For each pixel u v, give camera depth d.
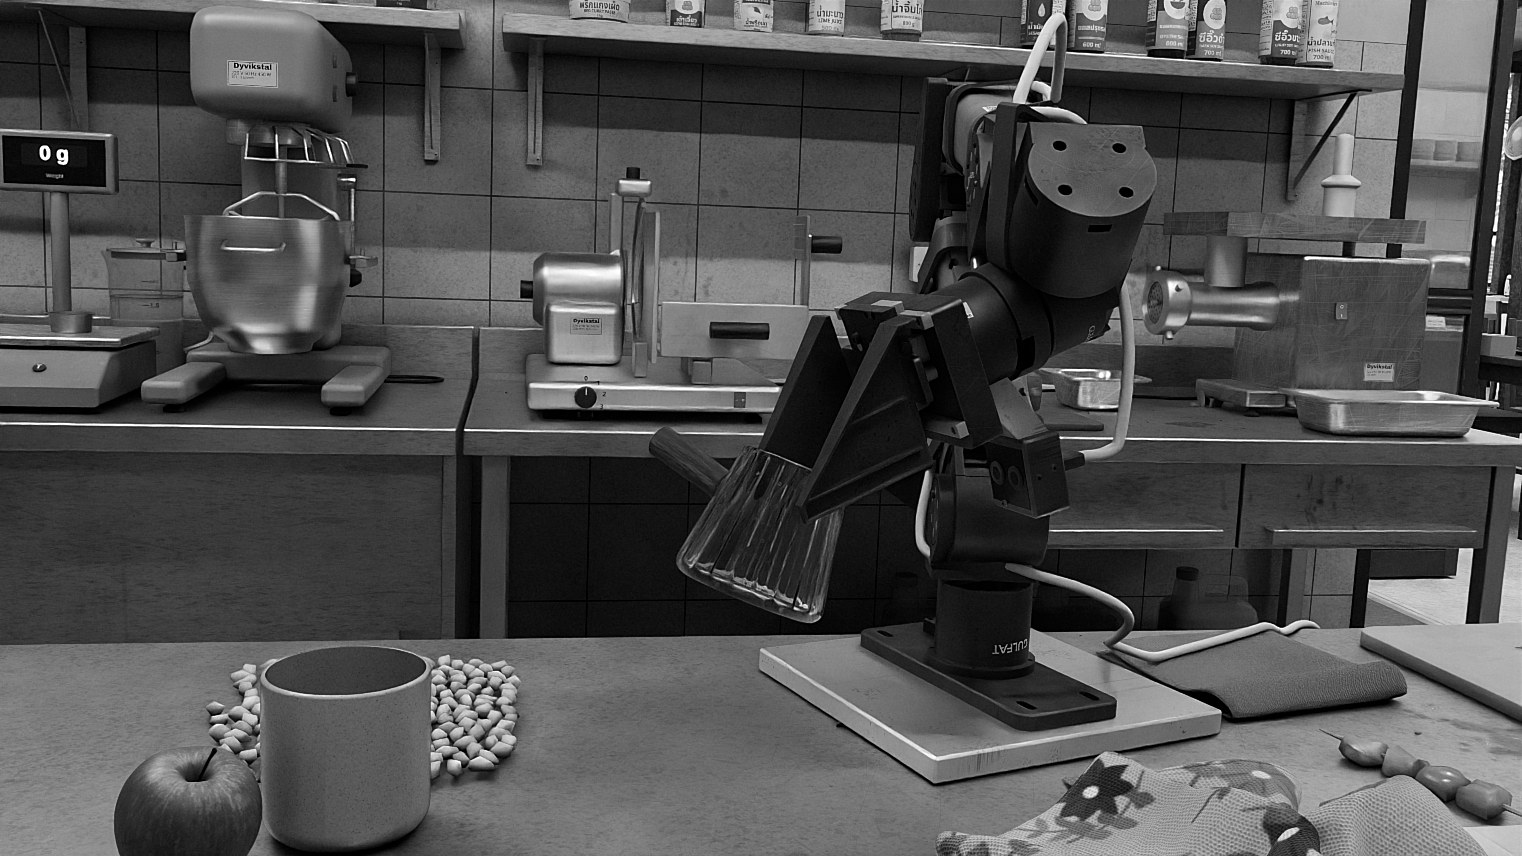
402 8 2.309
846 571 2.862
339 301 2.159
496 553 2.063
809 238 2.212
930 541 0.881
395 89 2.580
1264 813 0.623
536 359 2.437
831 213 2.754
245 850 0.602
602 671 0.934
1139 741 0.825
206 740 0.785
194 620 2.019
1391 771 0.794
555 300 2.365
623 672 0.934
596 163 2.662
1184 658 0.980
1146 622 2.995
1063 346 0.708
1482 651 1.023
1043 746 0.791
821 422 0.720
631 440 2.048
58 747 0.766
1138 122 2.837
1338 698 0.910
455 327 2.628
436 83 2.575
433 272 2.637
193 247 2.067
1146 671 0.962
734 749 0.803
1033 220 0.649
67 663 0.908
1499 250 12.586
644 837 0.682
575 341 2.352
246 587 2.025
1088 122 2.819
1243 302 2.552
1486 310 12.127
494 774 0.753
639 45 2.431
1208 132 2.866
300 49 2.011
